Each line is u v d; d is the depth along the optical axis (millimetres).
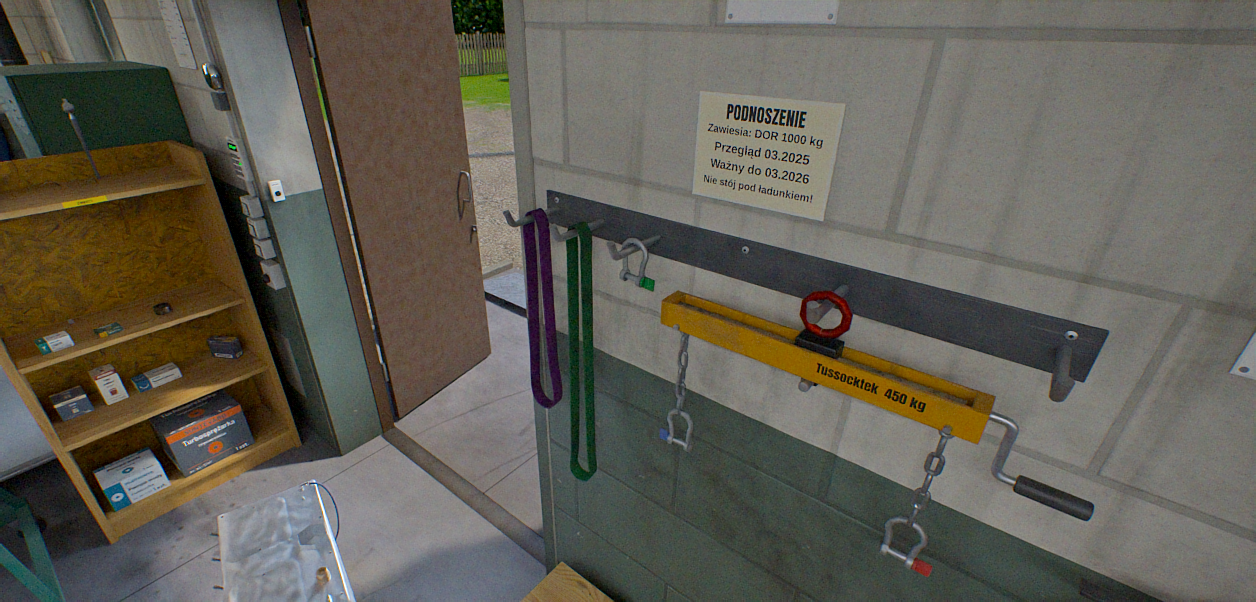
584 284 1041
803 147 768
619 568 1495
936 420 690
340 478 2684
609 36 907
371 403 2856
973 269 692
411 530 2414
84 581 2190
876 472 886
